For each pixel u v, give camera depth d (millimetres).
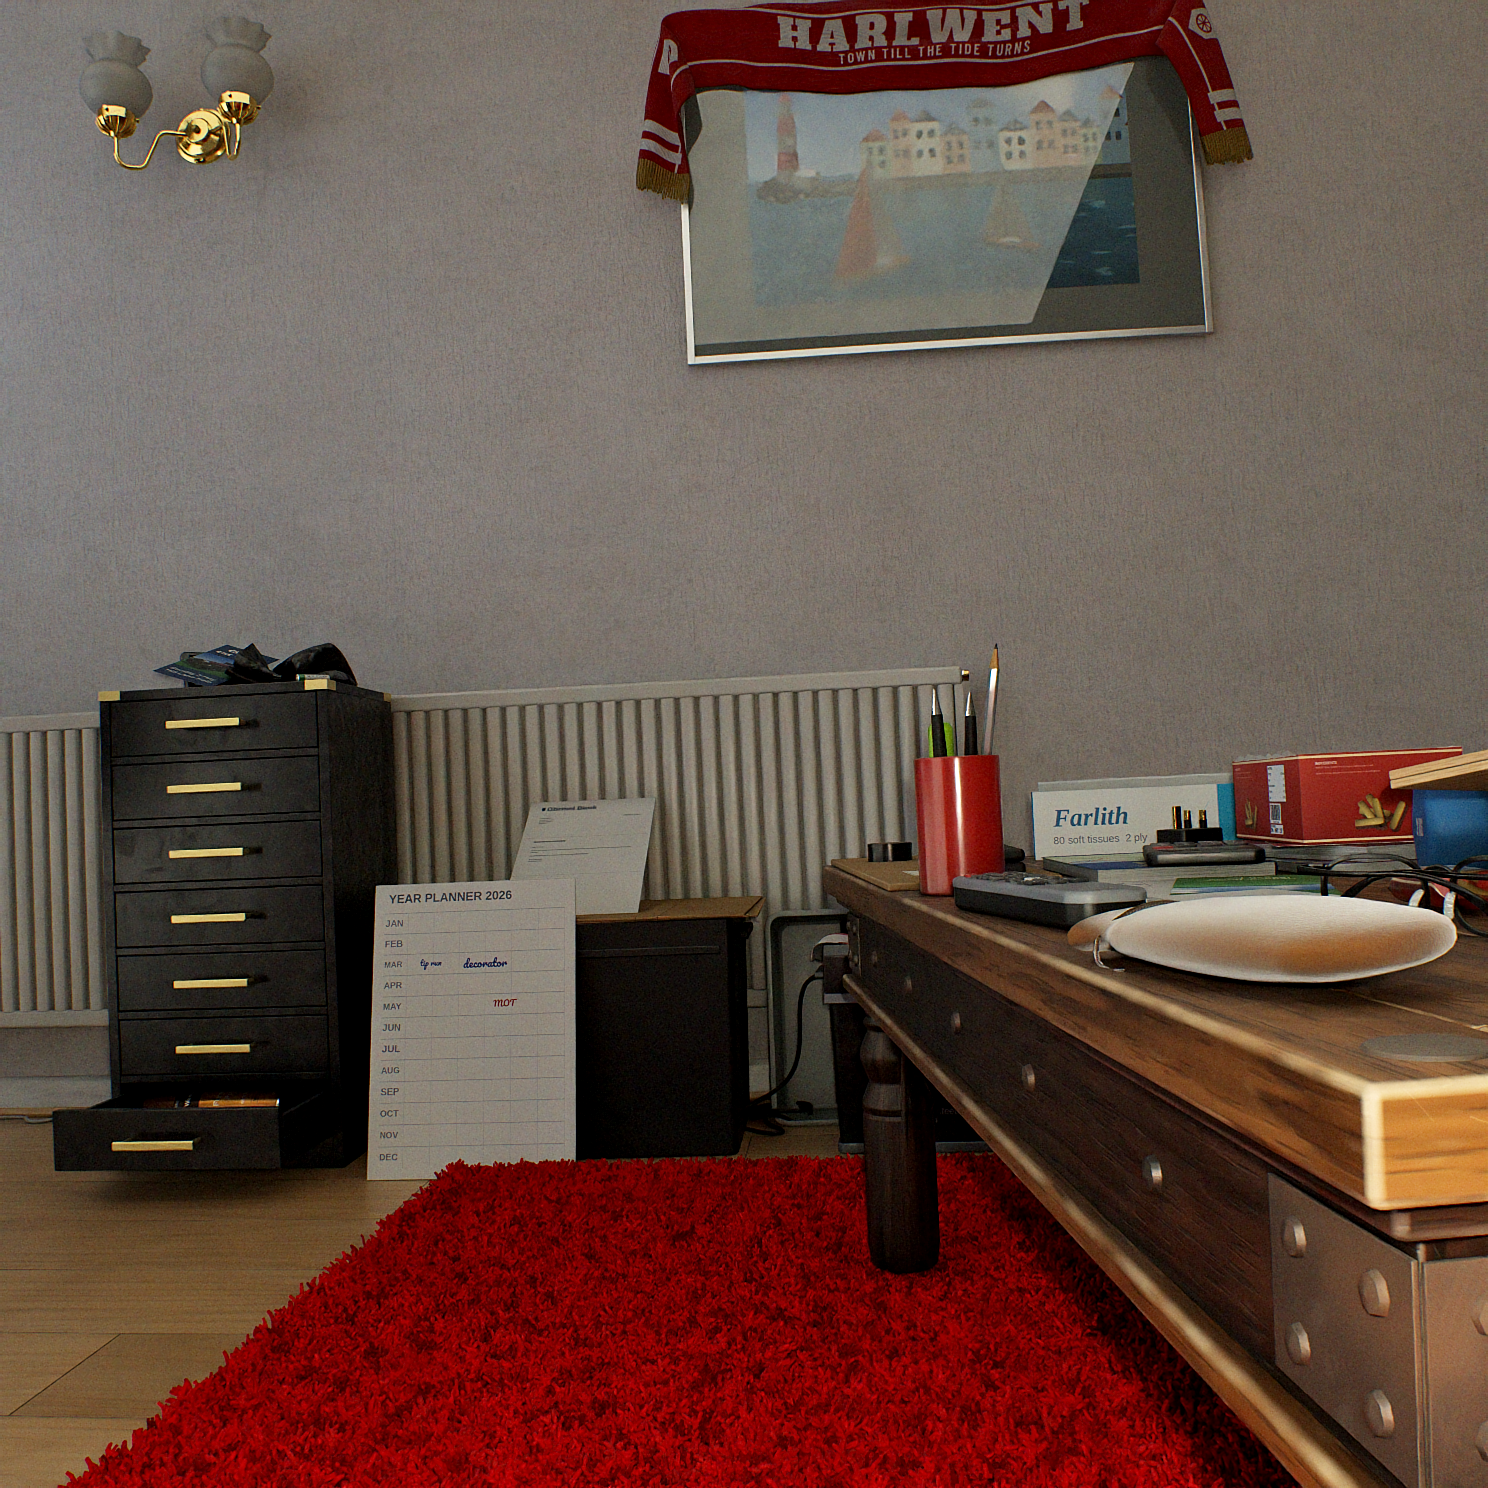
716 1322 1246
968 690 2338
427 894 1996
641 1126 1968
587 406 2406
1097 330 2334
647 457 2394
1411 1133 307
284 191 2463
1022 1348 1141
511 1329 1246
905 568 2355
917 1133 1399
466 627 2405
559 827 2226
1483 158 2313
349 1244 1616
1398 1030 372
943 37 2361
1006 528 2345
